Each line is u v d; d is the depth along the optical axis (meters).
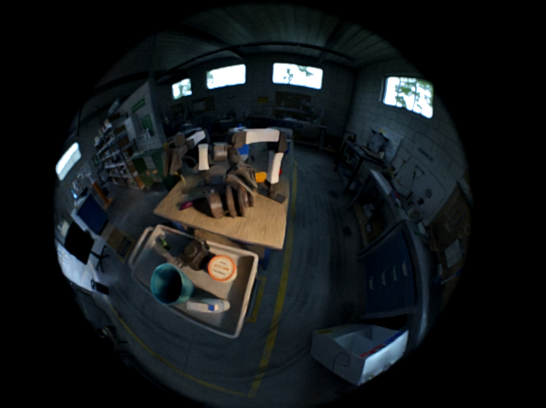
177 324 0.724
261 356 0.607
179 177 2.193
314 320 0.871
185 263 0.444
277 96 3.085
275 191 0.814
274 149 0.611
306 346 0.665
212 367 0.430
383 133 1.402
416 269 0.368
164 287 0.385
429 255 0.356
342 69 1.665
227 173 0.458
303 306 0.993
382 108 1.203
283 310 0.974
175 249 0.599
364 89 1.538
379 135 1.542
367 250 1.199
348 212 1.876
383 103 1.107
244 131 0.428
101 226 1.181
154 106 0.999
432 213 0.499
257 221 0.745
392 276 0.628
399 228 0.717
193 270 0.535
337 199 2.082
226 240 1.281
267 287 1.145
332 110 2.973
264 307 0.998
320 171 2.709
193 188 0.937
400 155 1.076
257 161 1.240
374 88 1.151
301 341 0.716
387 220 1.418
